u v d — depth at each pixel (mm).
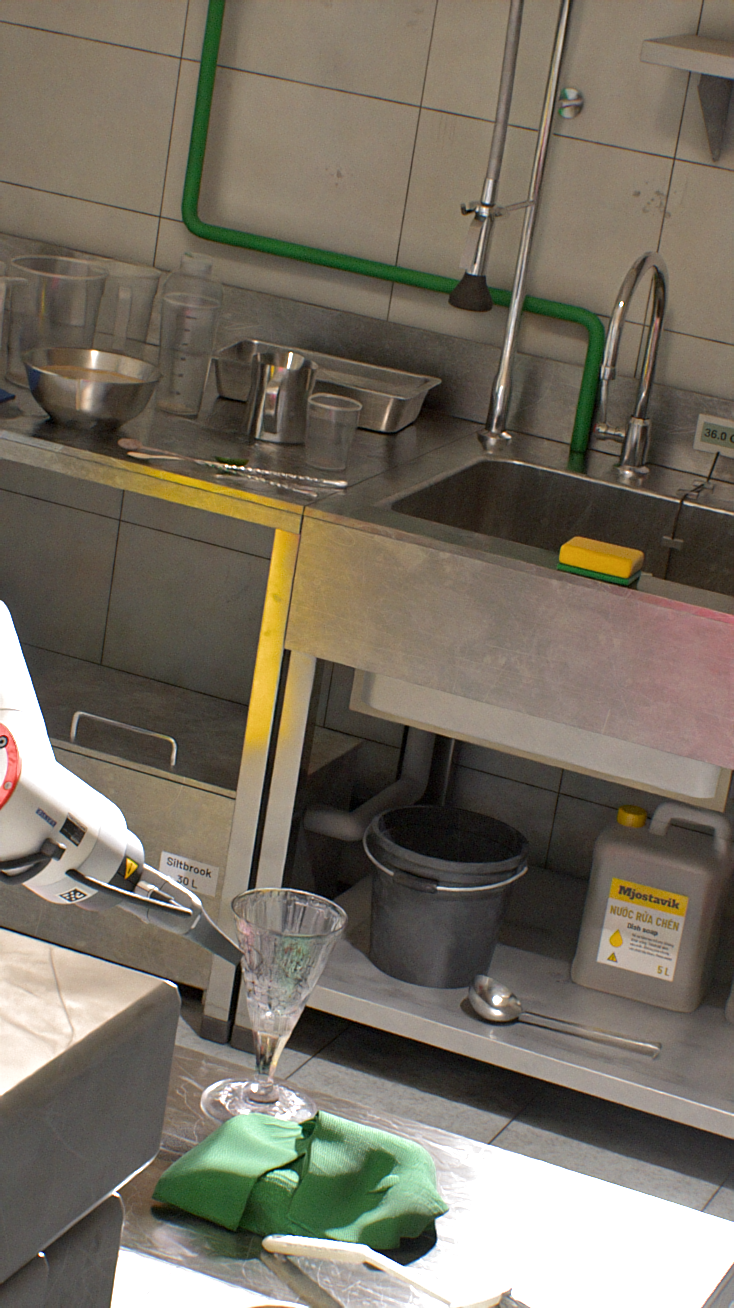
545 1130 4228
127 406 4271
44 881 2049
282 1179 2175
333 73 4682
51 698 4589
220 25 4695
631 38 4491
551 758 4125
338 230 4736
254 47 4722
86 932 4482
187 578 4972
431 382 4620
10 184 4938
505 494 4524
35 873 2023
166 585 4990
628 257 4566
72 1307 268
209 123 4780
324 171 4723
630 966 4353
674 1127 4296
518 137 4591
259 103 4740
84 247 4911
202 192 4810
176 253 4851
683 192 4511
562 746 4106
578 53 4527
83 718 4525
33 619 5101
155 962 4448
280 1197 2168
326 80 4689
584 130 4549
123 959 4468
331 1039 4408
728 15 4428
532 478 4507
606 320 4601
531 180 4498
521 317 4560
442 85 4619
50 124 4886
